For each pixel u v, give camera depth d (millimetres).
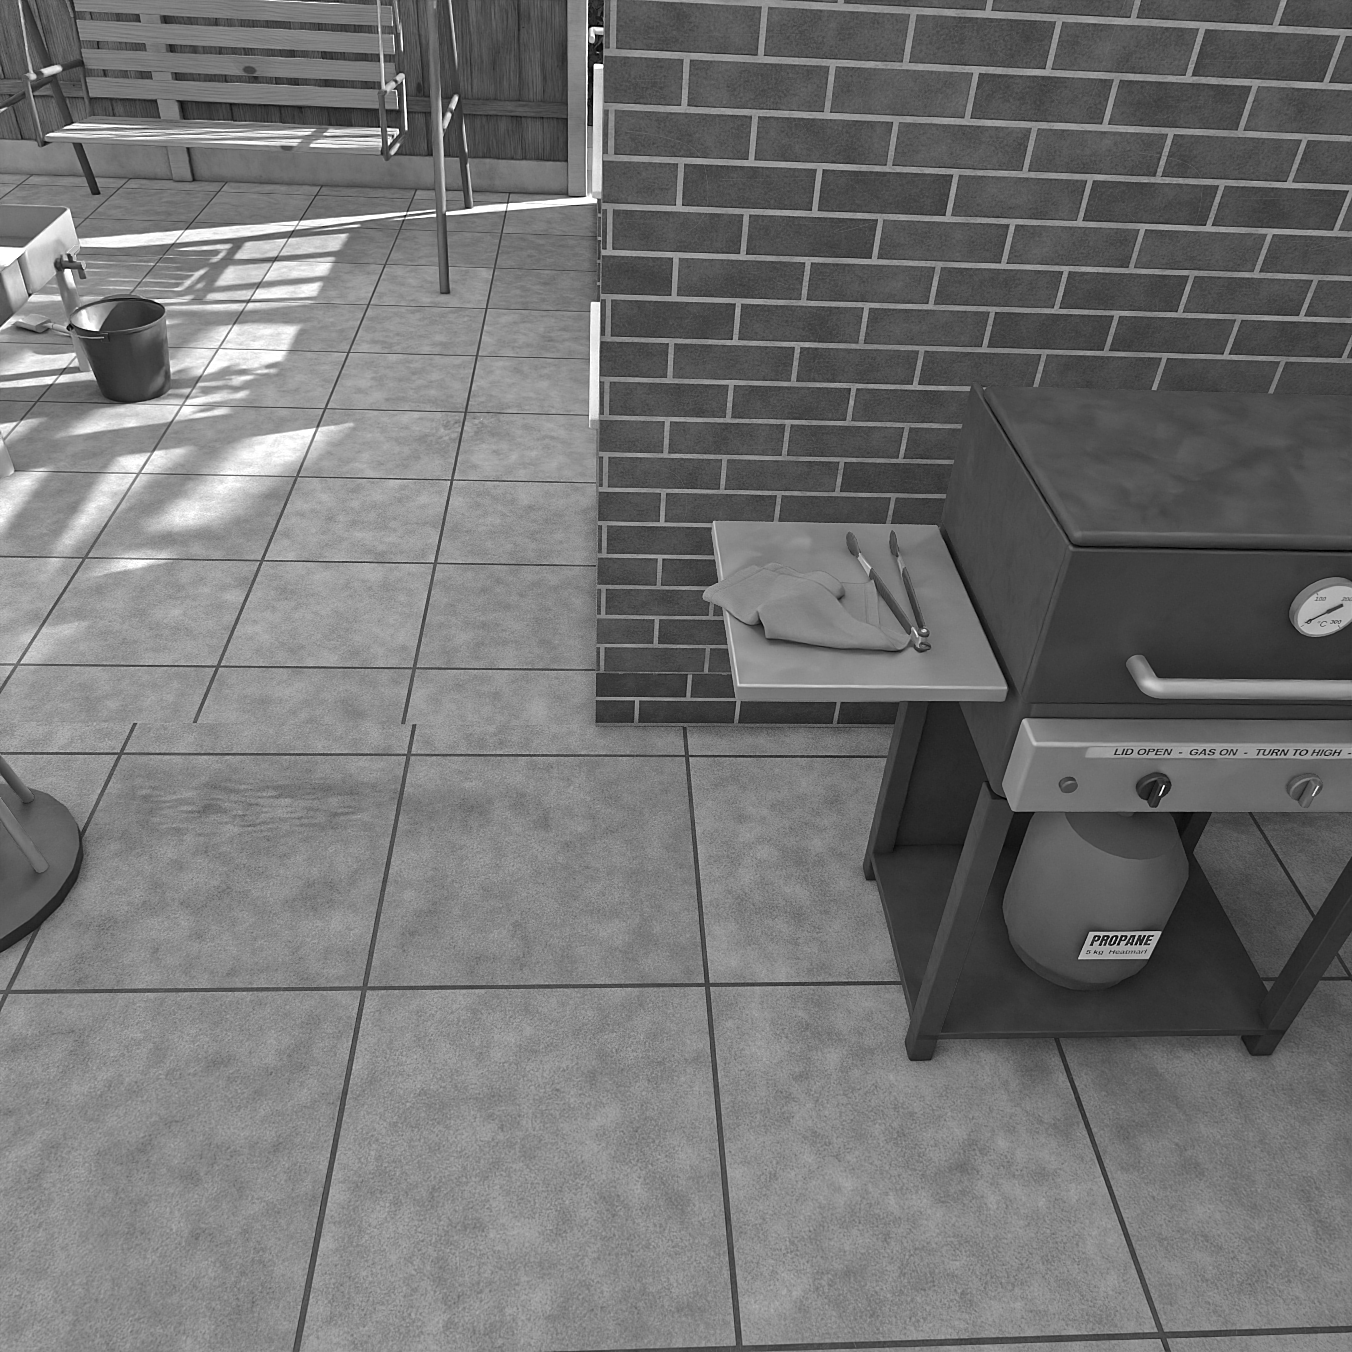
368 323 4289
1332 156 1890
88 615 2802
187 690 2603
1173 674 1419
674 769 2482
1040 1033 1916
